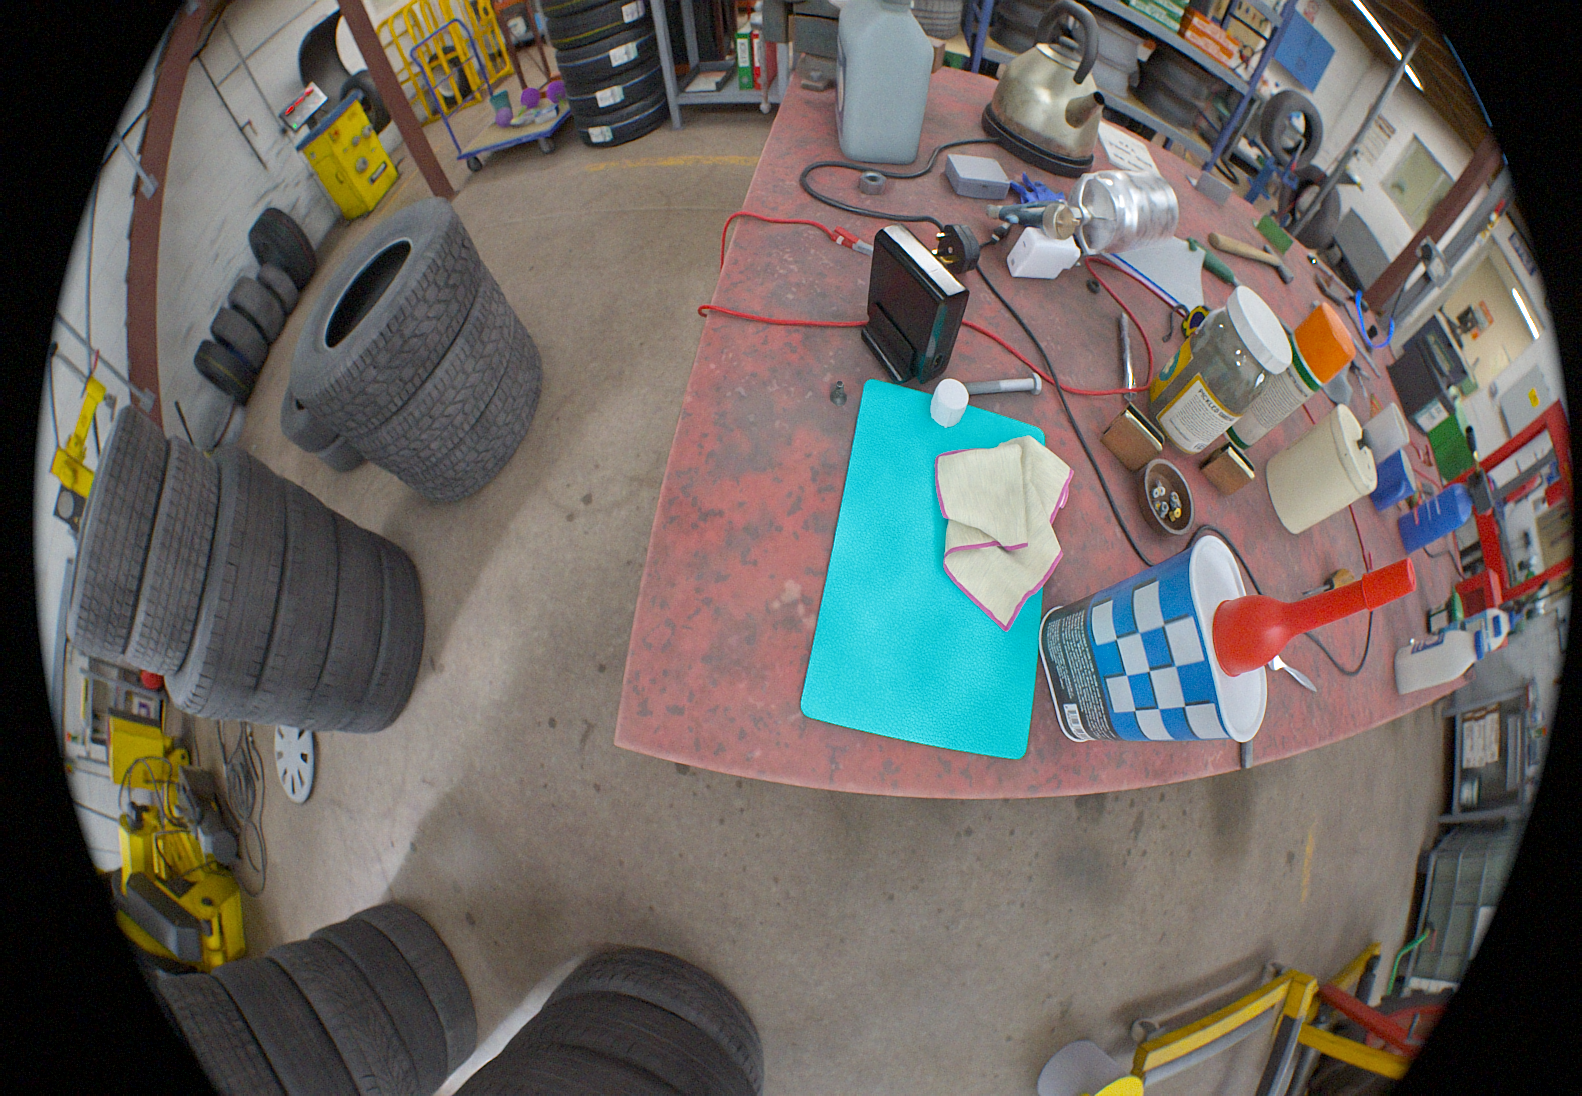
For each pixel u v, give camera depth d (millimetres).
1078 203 390
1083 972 839
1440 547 341
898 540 351
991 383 394
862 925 942
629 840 1009
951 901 956
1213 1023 554
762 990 876
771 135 559
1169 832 963
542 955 866
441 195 1957
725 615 335
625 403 1437
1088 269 473
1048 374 412
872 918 948
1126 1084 505
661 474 1350
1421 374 388
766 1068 782
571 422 1417
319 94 1317
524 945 870
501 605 1209
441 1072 490
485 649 1163
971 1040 796
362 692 870
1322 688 290
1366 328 572
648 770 1074
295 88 1179
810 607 337
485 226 1874
